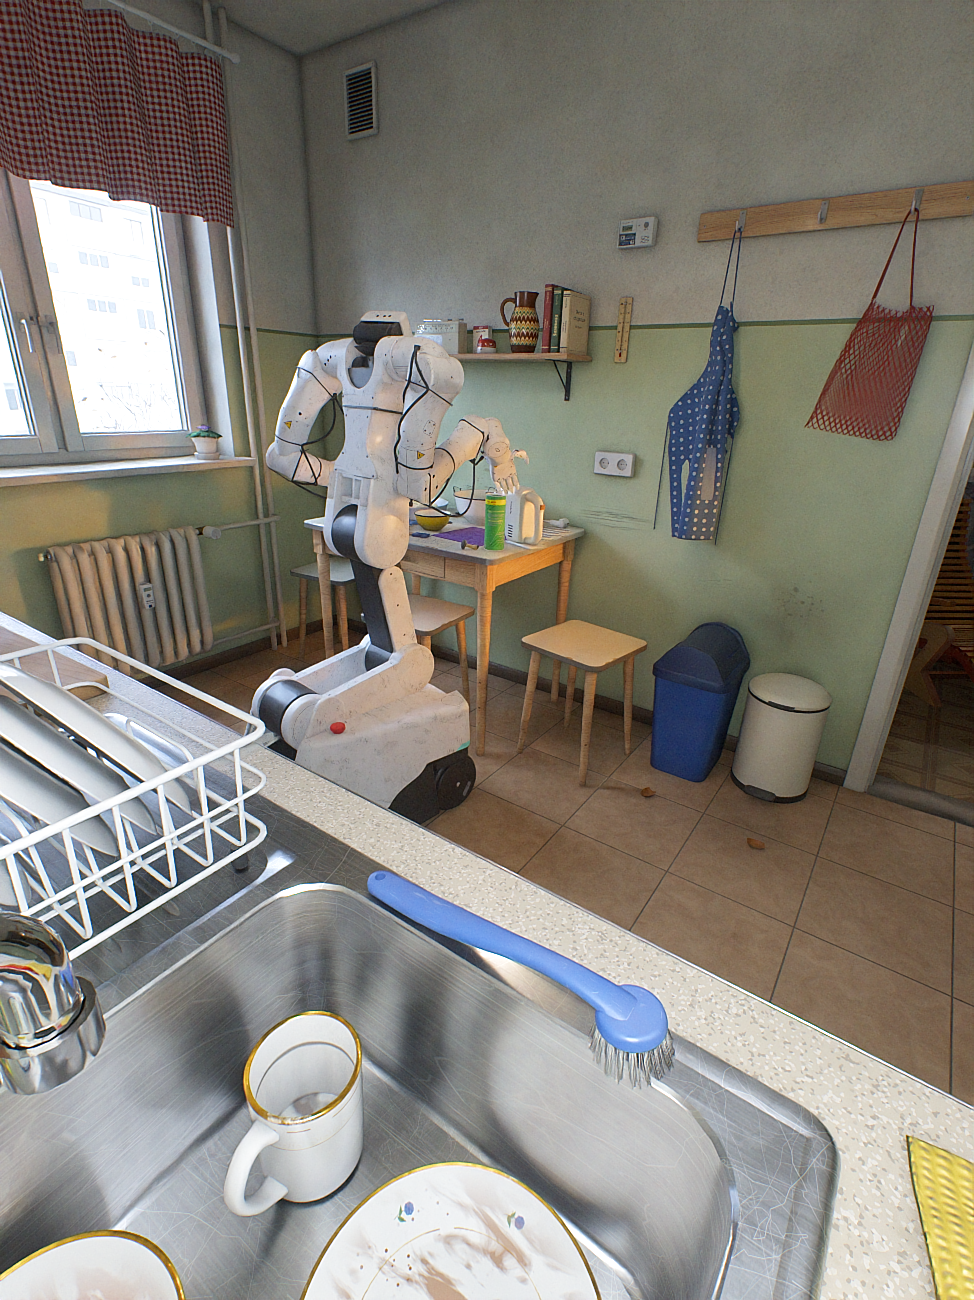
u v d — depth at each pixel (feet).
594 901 5.444
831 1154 1.100
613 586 8.139
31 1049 0.544
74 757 1.376
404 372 4.952
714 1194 1.115
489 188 7.529
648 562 7.769
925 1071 4.141
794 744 6.563
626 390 7.303
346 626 9.371
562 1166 1.416
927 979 4.804
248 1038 1.634
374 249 8.717
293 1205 1.455
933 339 5.613
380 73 7.896
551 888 5.571
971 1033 4.401
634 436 7.408
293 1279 1.335
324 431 10.313
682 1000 1.386
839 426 6.212
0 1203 1.194
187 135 7.243
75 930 1.530
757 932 5.179
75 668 2.710
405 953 1.570
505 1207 1.425
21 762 1.361
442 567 6.998
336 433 10.171
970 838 6.388
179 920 1.568
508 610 9.229
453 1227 1.404
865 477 6.213
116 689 2.696
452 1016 1.519
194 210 7.499
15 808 1.820
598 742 7.933
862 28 5.287
